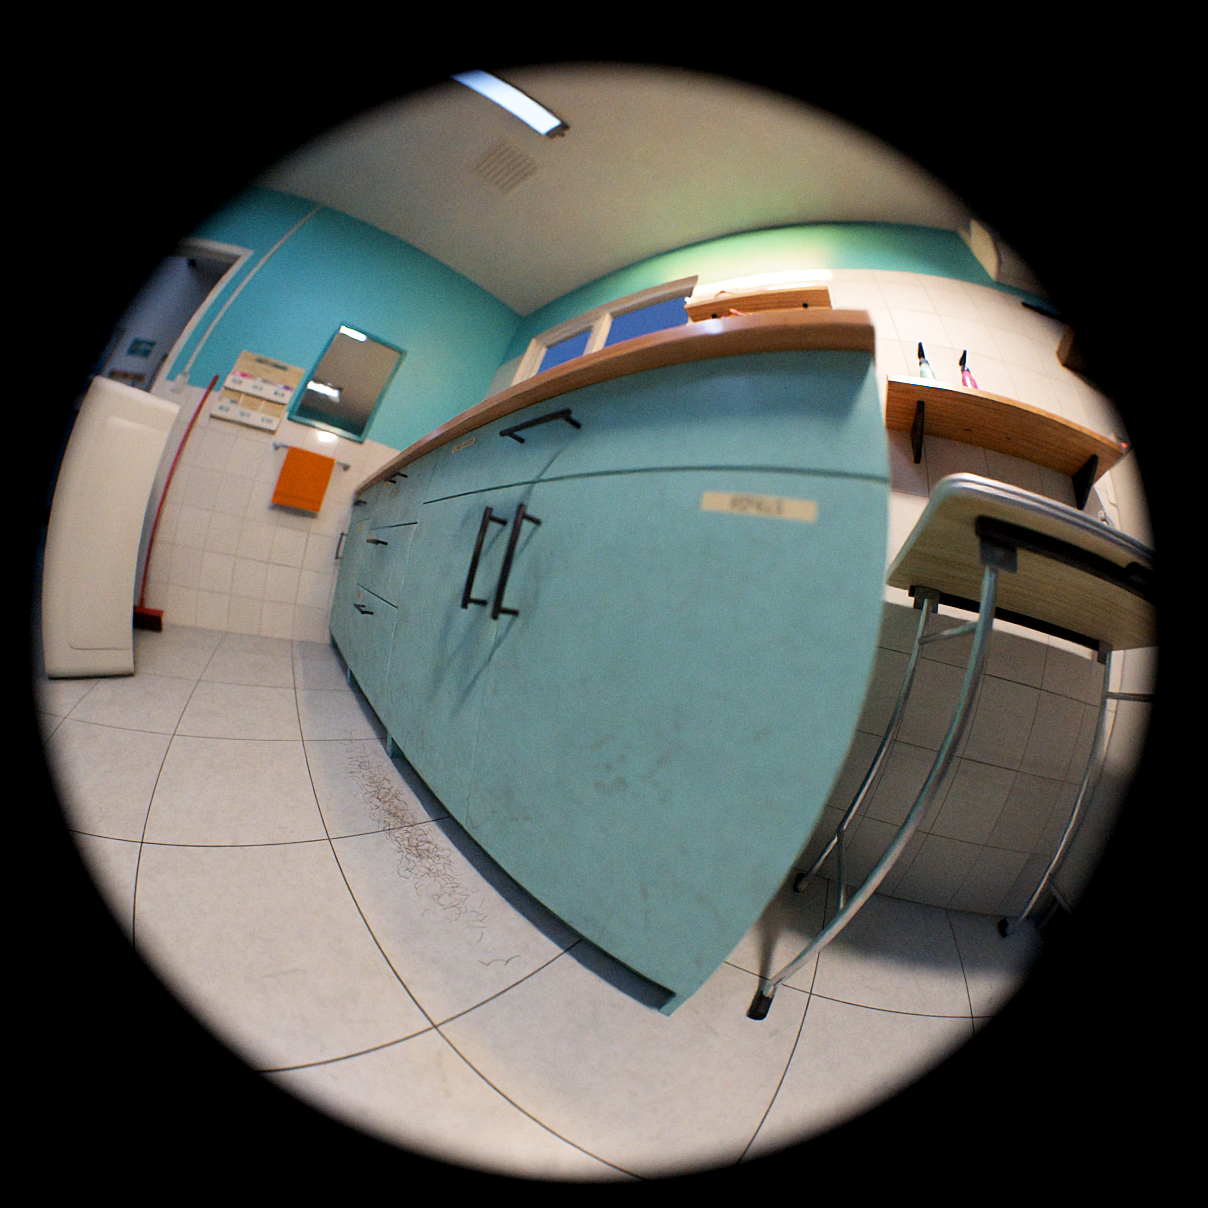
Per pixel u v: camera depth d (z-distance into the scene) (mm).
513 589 460
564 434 442
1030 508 123
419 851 486
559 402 463
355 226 677
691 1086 105
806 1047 123
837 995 203
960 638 454
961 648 450
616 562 358
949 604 427
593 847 329
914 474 533
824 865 561
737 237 828
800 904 467
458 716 517
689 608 302
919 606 465
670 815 283
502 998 237
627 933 281
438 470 718
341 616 1267
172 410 289
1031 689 297
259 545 1121
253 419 875
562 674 386
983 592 209
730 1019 213
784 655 244
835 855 551
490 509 463
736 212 690
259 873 243
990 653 394
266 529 1134
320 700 909
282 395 949
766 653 254
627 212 856
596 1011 239
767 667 252
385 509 986
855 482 213
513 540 412
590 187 699
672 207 768
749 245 793
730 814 249
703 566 297
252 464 974
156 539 617
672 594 314
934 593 443
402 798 627
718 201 653
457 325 1563
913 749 495
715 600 287
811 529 238
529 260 1293
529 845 389
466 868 488
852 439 213
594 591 372
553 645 400
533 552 444
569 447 430
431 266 1213
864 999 170
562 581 404
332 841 405
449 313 1482
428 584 643
